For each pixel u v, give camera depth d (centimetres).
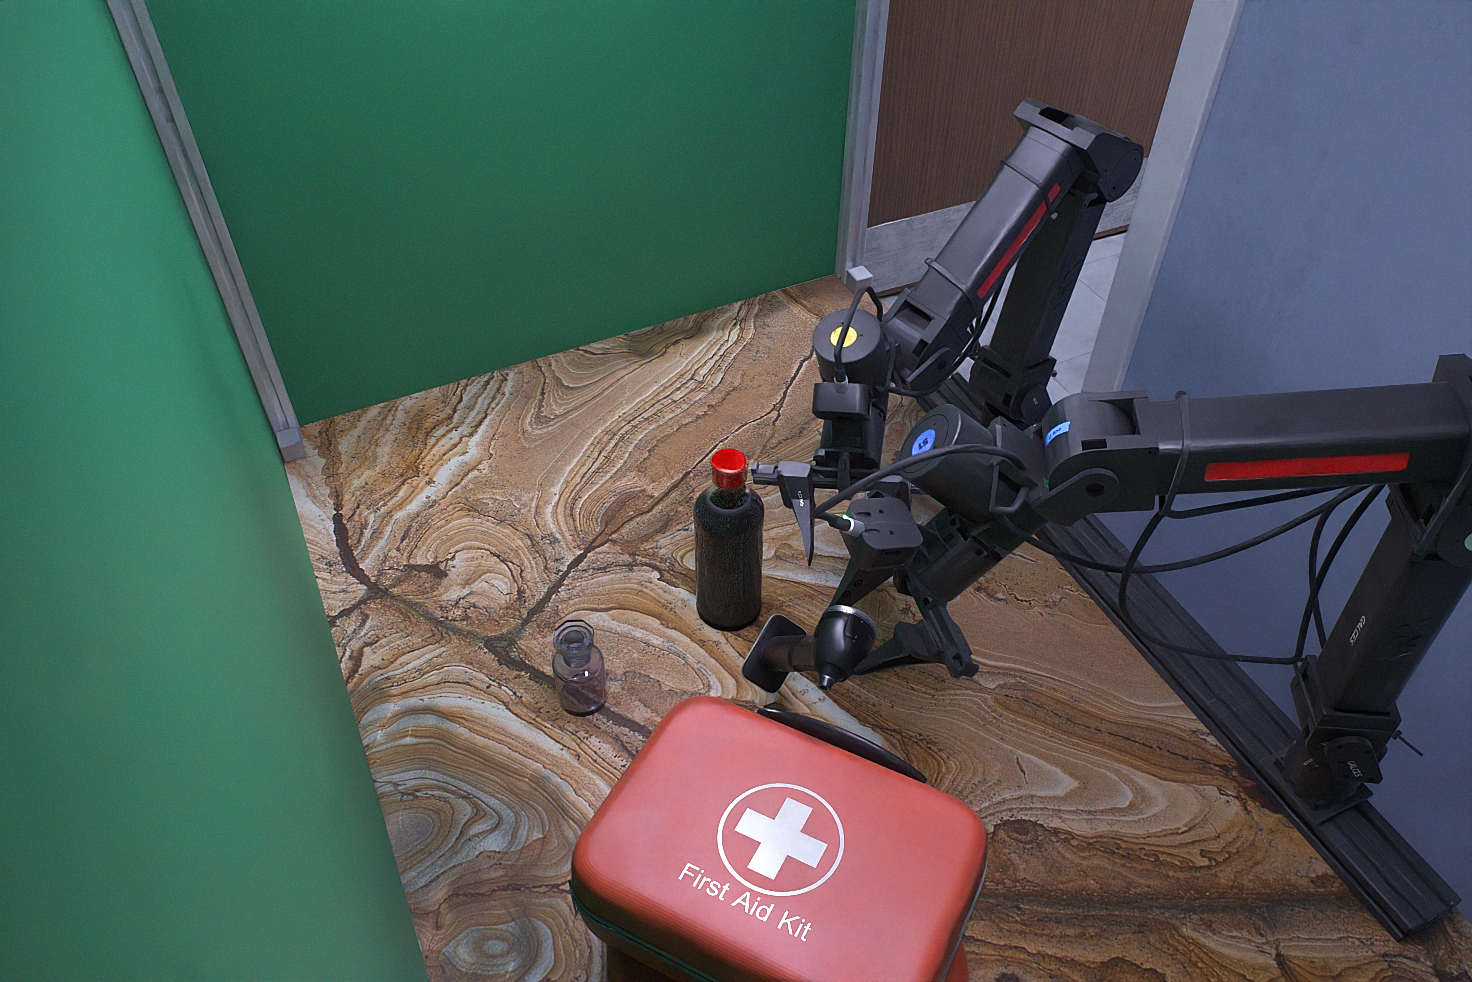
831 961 70.4
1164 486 76.9
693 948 72.3
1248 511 161.0
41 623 23.8
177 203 105.8
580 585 124.3
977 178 276.5
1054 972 94.9
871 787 79.8
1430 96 118.2
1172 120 149.2
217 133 115.1
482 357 147.6
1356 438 72.3
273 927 37.4
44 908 18.9
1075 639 118.9
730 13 130.8
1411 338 128.9
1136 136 288.9
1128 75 274.1
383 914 74.9
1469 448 71.1
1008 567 125.9
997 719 112.1
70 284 39.7
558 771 108.2
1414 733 146.2
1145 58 272.7
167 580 39.2
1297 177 136.2
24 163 38.7
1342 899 99.2
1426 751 145.4
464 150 127.8
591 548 128.0
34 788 20.3
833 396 96.0
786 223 154.9
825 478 103.0
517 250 139.3
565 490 134.4
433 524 130.7
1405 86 120.3
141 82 106.2
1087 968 95.1
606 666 116.7
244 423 97.3
